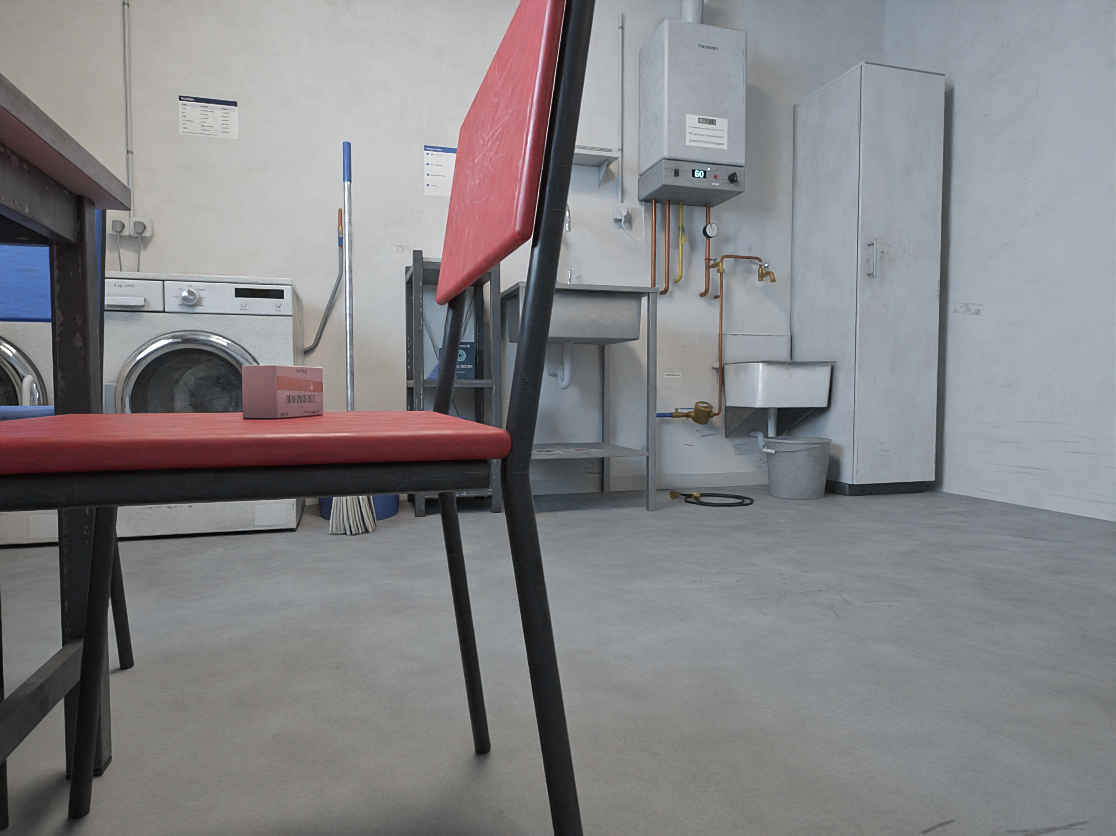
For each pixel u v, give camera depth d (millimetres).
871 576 1815
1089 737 980
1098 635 1384
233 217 2794
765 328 3506
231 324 2272
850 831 772
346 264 2327
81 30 2619
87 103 2635
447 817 797
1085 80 2644
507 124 570
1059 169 2745
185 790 850
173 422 584
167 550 2100
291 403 667
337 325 2925
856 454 3094
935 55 3315
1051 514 2706
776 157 3480
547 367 3193
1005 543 2201
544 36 489
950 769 897
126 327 2187
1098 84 2599
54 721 1025
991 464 3053
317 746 954
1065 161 2722
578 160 3121
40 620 1469
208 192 2765
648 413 2754
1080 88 2662
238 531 2377
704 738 976
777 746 955
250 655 1278
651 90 3107
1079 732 994
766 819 793
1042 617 1492
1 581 1763
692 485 3416
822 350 3302
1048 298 2795
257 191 2815
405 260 2992
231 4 2758
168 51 2703
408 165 2978
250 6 2778
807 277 3402
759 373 3106
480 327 3042
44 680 740
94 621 779
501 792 846
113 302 2148
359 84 2907
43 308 1114
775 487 3117
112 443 420
